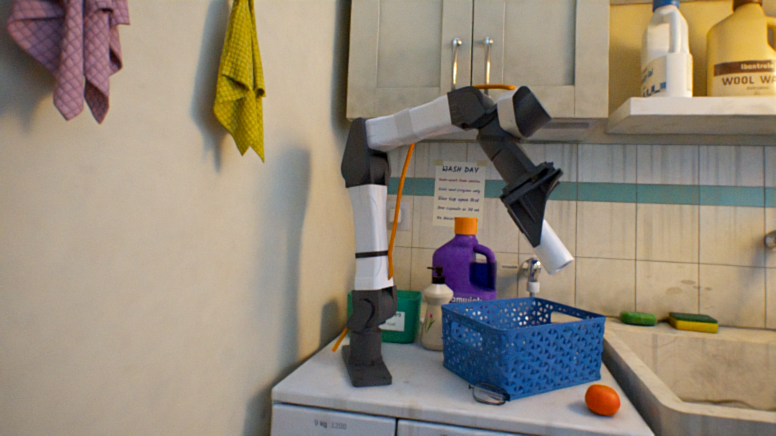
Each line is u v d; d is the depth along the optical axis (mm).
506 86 714
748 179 1140
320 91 994
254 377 750
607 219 1197
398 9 1036
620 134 1211
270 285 795
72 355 423
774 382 987
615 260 1187
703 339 1020
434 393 721
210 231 623
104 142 451
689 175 1167
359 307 800
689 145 1171
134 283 494
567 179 1223
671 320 1114
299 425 702
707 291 1141
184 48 562
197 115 590
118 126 467
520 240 1235
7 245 364
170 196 545
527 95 695
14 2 334
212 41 616
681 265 1156
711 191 1155
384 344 970
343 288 1182
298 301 911
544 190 659
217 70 629
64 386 416
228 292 670
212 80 619
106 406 462
